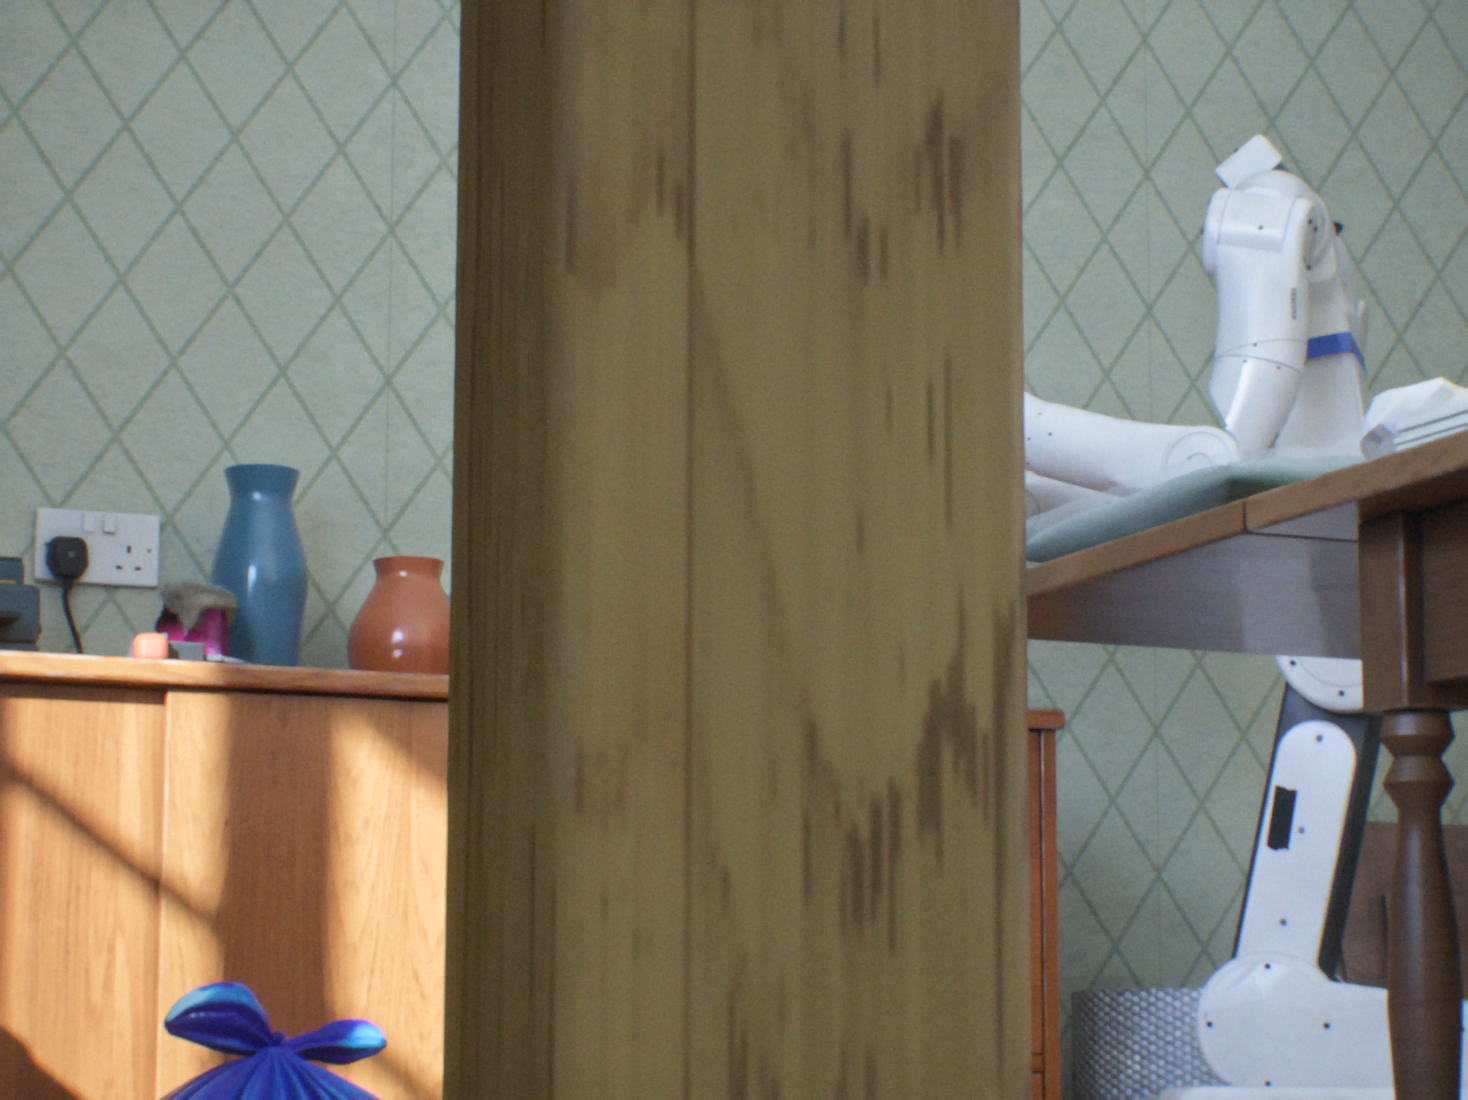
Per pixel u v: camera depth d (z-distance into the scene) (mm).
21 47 4036
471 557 216
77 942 3468
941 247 214
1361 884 4526
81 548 3938
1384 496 2109
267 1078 3196
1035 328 4512
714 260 208
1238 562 2359
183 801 3509
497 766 208
